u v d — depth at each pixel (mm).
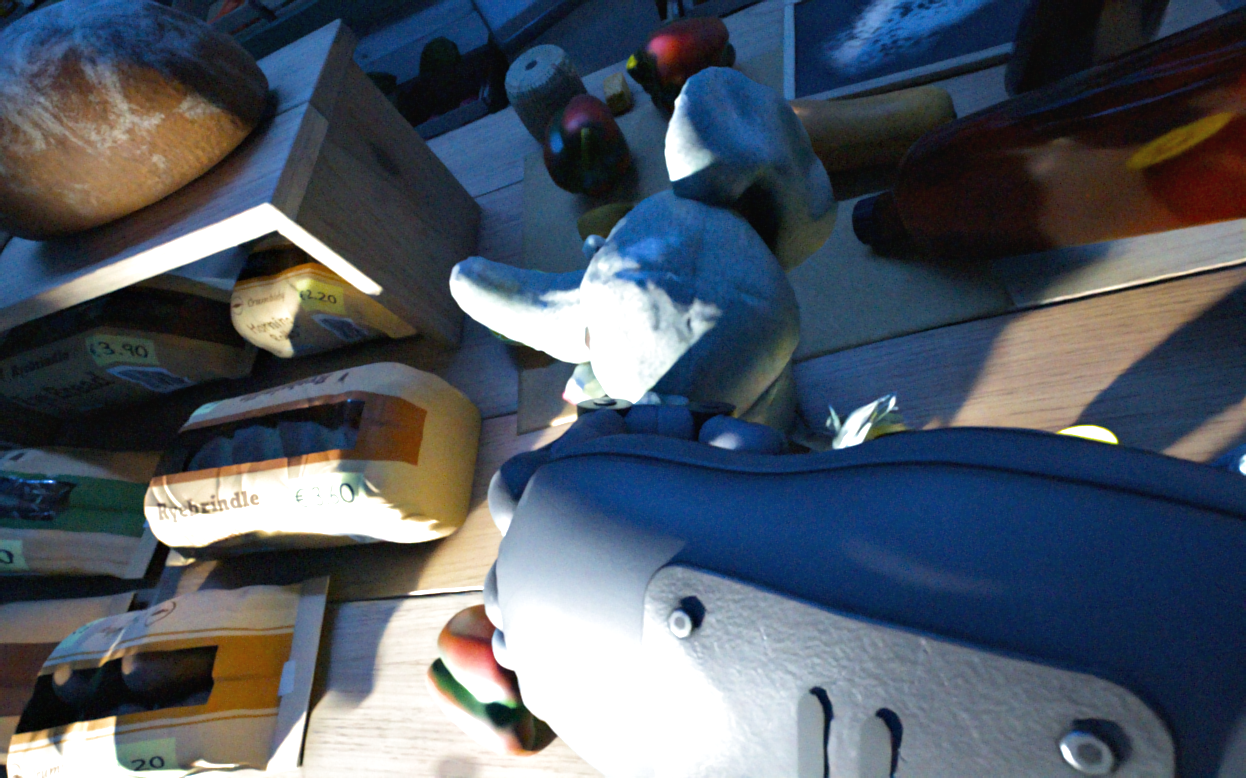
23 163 337
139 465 536
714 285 185
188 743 342
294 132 348
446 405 400
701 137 190
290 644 399
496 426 432
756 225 233
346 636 400
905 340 338
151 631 357
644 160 500
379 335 515
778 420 311
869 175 400
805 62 469
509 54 1127
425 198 477
